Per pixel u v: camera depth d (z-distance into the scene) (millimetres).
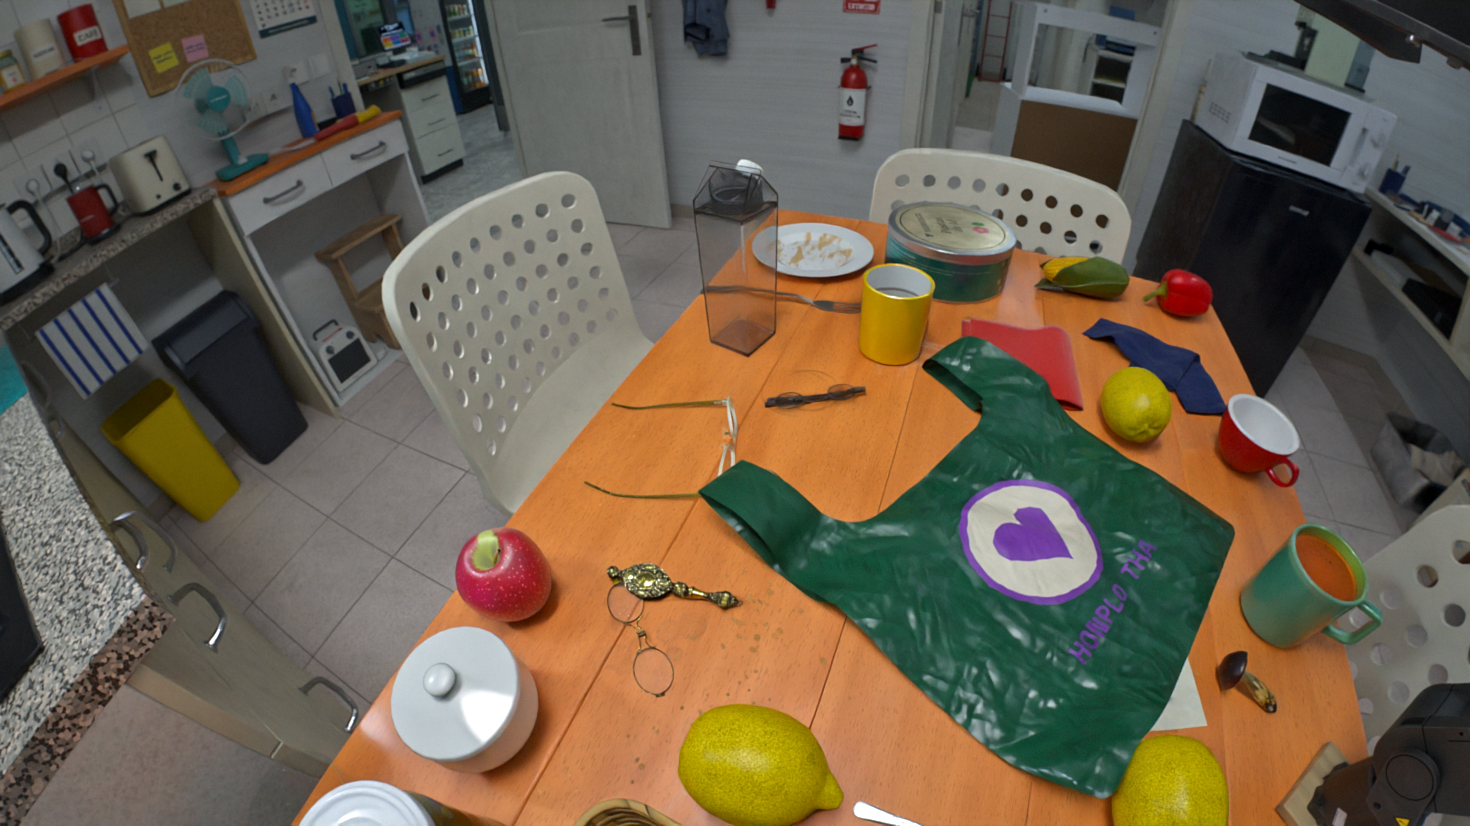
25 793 132
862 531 462
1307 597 317
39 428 338
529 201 858
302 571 1205
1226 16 1363
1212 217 1310
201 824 247
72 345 789
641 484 511
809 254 843
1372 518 1274
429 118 3354
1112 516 467
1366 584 304
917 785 317
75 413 978
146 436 1062
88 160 836
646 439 555
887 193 968
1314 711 312
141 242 1053
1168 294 718
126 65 868
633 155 2439
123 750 200
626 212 2676
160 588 458
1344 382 1801
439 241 718
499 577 365
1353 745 284
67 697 169
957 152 936
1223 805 230
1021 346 664
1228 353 674
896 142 2170
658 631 403
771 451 542
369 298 1812
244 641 657
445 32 4905
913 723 349
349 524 1331
